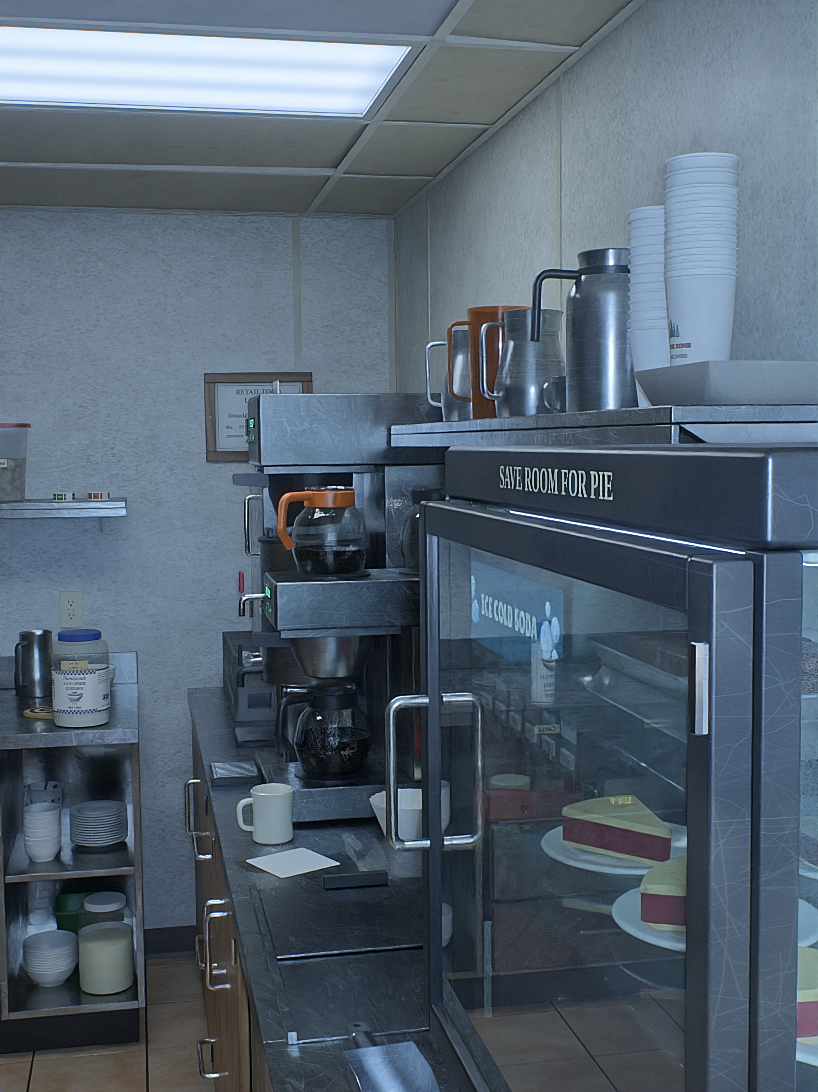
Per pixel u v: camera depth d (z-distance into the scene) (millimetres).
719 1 1929
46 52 2487
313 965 1932
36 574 4193
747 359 1870
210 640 4316
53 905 4048
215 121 3027
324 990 1843
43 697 4028
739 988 659
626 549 750
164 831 4334
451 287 3588
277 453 2864
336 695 2706
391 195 3931
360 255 4317
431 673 1287
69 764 4233
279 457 2866
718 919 654
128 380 4203
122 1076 3545
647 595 721
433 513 1237
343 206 4112
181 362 4231
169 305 4210
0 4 2206
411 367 4131
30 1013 3606
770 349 1802
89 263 4153
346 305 4320
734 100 1890
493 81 2696
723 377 1388
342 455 2892
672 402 1503
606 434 1564
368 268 4325
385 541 2928
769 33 1782
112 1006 3649
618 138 2340
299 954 1959
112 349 4186
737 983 659
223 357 4256
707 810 652
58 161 3444
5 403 4135
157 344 4212
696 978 670
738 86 1876
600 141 2429
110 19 2294
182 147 3297
